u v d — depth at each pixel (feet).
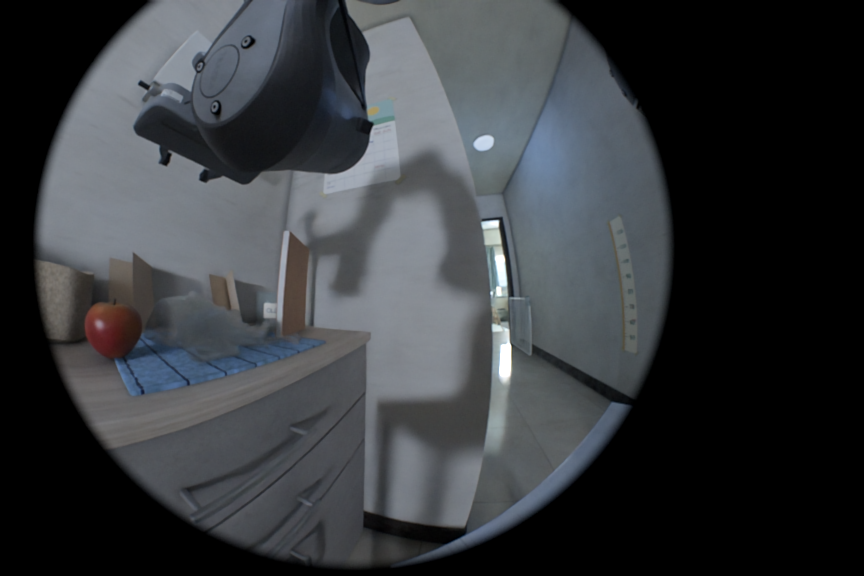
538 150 5.378
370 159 2.292
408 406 1.547
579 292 3.982
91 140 0.664
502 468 1.783
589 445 0.297
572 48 2.095
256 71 0.227
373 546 0.953
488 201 10.267
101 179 0.775
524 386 4.178
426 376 1.560
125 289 0.850
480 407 1.299
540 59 2.922
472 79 4.101
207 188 1.597
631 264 2.114
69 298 0.387
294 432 0.728
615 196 2.428
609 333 2.612
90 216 0.723
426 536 0.963
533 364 5.463
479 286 1.556
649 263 1.641
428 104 2.138
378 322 1.853
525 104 4.419
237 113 0.254
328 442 0.942
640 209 1.789
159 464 0.244
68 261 0.584
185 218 1.398
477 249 1.625
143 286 0.934
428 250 1.809
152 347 0.650
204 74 0.236
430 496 1.174
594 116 2.421
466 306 1.566
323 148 0.432
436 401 1.465
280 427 0.666
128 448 0.200
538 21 2.058
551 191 5.124
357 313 1.958
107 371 0.345
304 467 0.718
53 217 0.493
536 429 2.373
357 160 0.690
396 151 2.171
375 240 2.049
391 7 2.640
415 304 1.752
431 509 1.111
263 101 0.250
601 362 2.688
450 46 3.336
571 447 1.537
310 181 2.617
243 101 0.246
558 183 4.631
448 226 1.775
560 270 5.029
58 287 0.347
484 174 8.487
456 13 2.539
